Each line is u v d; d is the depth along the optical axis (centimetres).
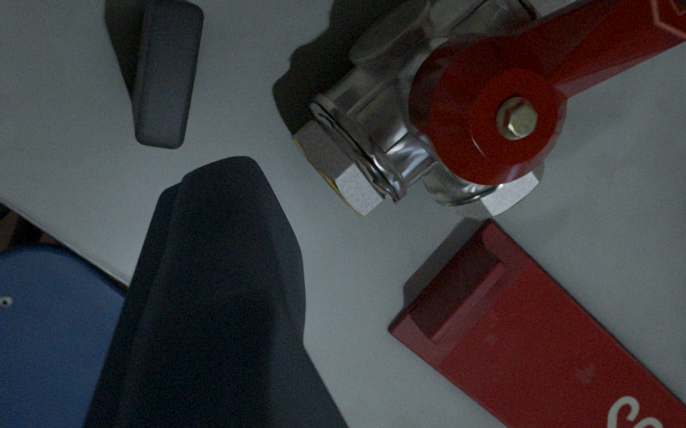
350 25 26.0
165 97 19.5
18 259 54.5
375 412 31.2
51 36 23.6
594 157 30.3
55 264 55.3
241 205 7.5
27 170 24.7
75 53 24.0
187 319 5.5
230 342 5.1
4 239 98.0
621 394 33.9
